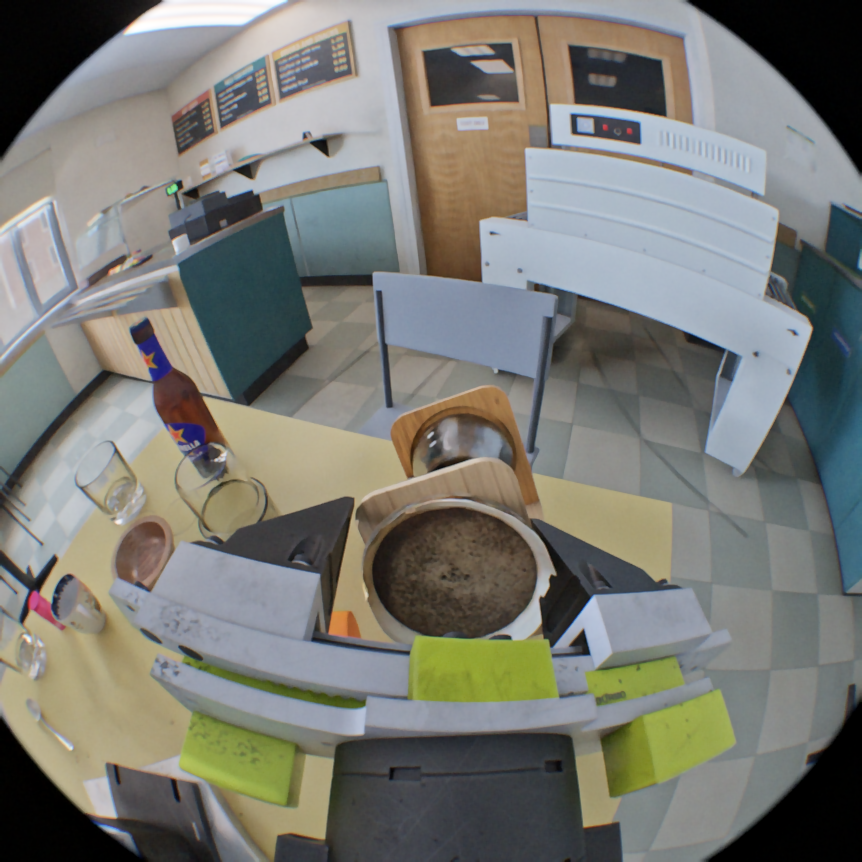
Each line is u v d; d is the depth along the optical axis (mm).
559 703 55
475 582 133
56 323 1620
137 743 180
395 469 421
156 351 313
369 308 2507
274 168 2294
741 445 1053
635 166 782
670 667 77
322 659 67
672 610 87
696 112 1018
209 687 55
